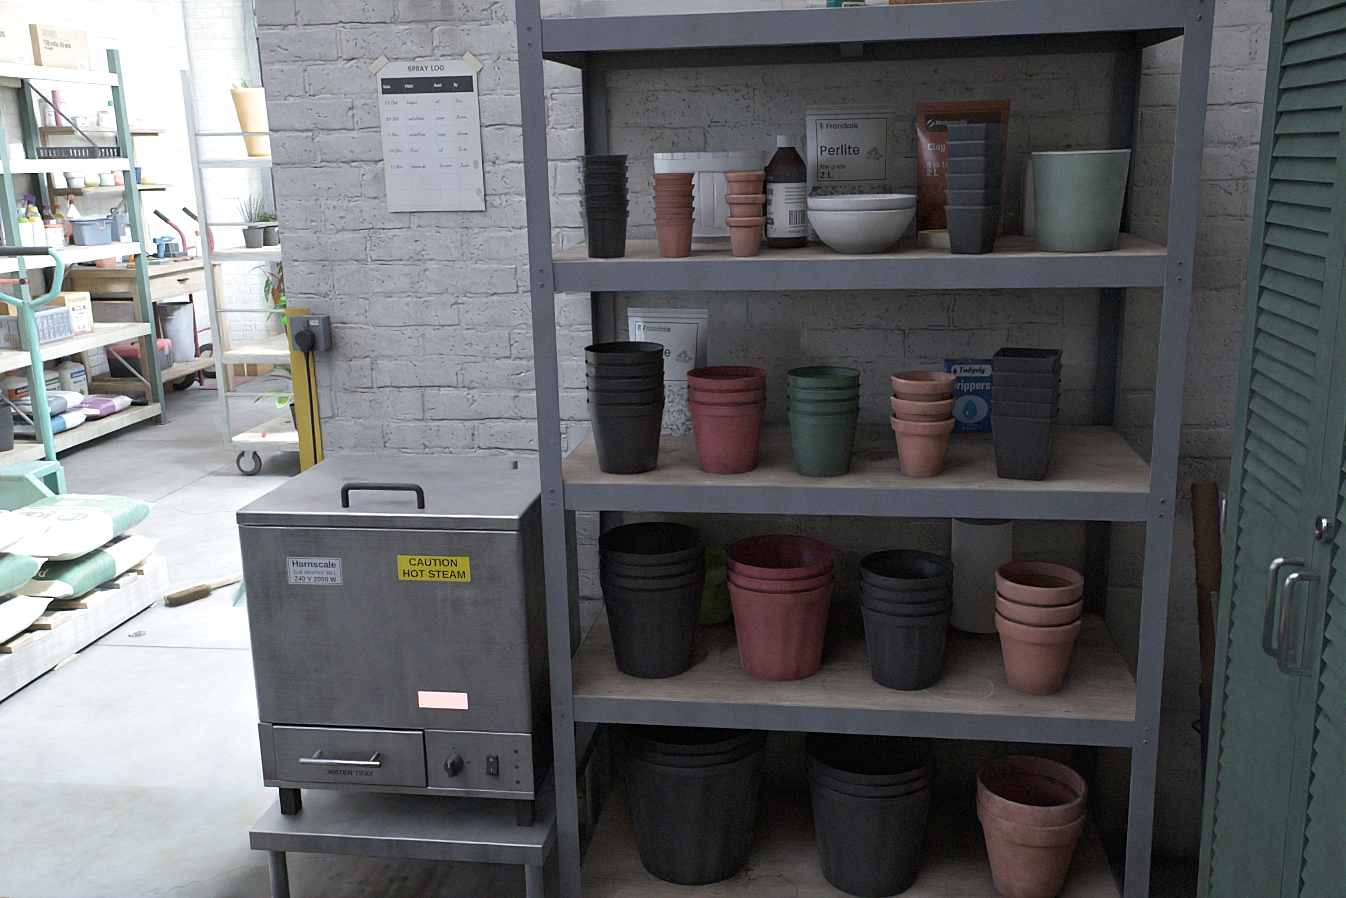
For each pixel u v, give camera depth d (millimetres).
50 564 3916
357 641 2212
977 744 2674
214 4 8570
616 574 2235
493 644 2176
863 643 2423
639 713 2209
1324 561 1520
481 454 2676
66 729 3399
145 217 8168
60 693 3629
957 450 2284
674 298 2536
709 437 2135
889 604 2159
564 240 2540
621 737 2375
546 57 2117
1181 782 2629
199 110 8762
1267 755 1746
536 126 1986
